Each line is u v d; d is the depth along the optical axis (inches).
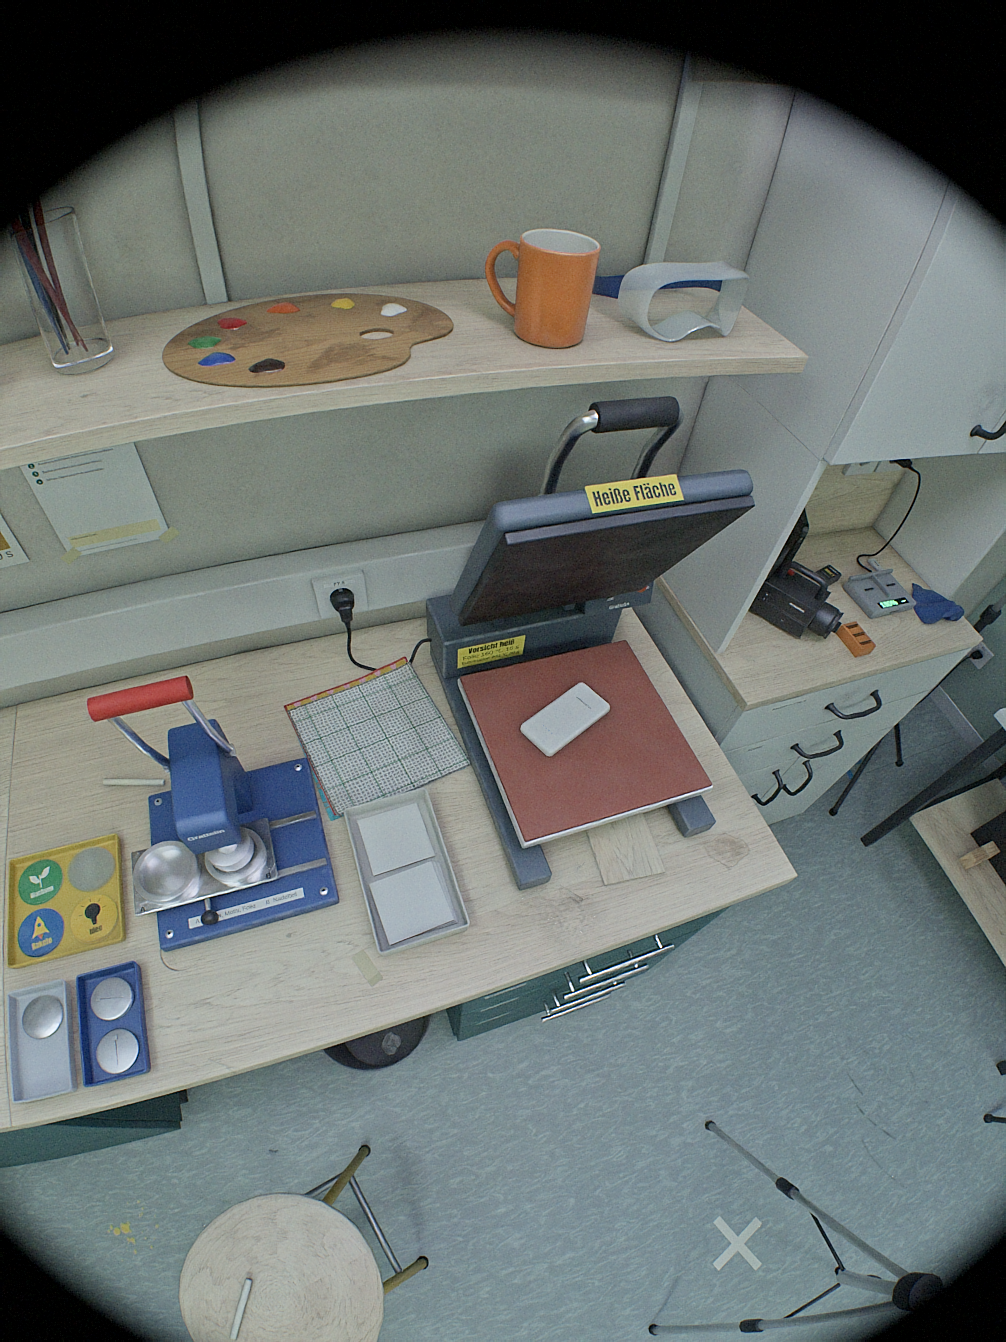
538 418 36.64
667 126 24.78
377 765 39.59
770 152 26.79
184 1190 52.62
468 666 41.78
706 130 25.27
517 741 36.77
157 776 38.05
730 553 40.78
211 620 37.83
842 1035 65.47
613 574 32.86
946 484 47.81
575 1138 58.43
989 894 67.54
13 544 30.99
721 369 25.85
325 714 41.43
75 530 31.86
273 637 44.01
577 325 23.67
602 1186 56.13
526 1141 57.99
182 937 32.00
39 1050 28.61
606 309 27.20
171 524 34.00
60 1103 27.48
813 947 71.01
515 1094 60.34
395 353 22.76
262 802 36.78
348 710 41.76
